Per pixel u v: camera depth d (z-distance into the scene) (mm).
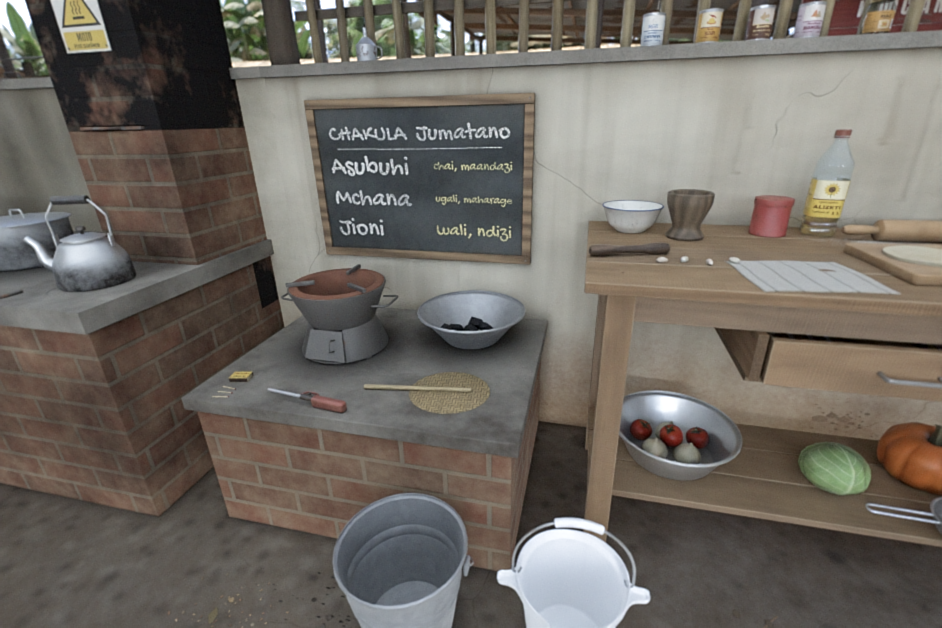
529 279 1651
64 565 1297
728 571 1242
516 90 1424
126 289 1312
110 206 1516
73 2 1272
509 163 1504
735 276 955
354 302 1343
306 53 27834
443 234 1653
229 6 25917
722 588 1198
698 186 1407
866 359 898
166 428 1453
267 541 1359
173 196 1443
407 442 1152
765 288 881
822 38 1190
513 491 1189
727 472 1313
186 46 1423
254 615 1155
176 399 1482
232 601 1189
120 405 1300
